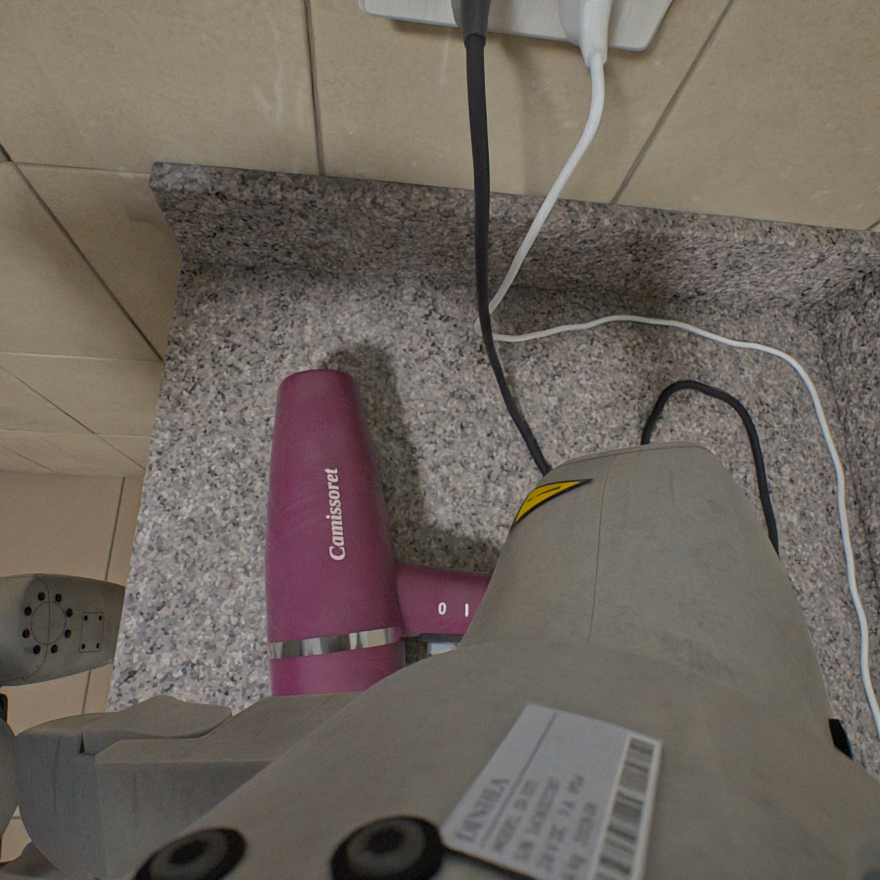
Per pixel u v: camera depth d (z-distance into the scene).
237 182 0.365
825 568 0.419
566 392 0.440
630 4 0.239
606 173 0.371
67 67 0.302
